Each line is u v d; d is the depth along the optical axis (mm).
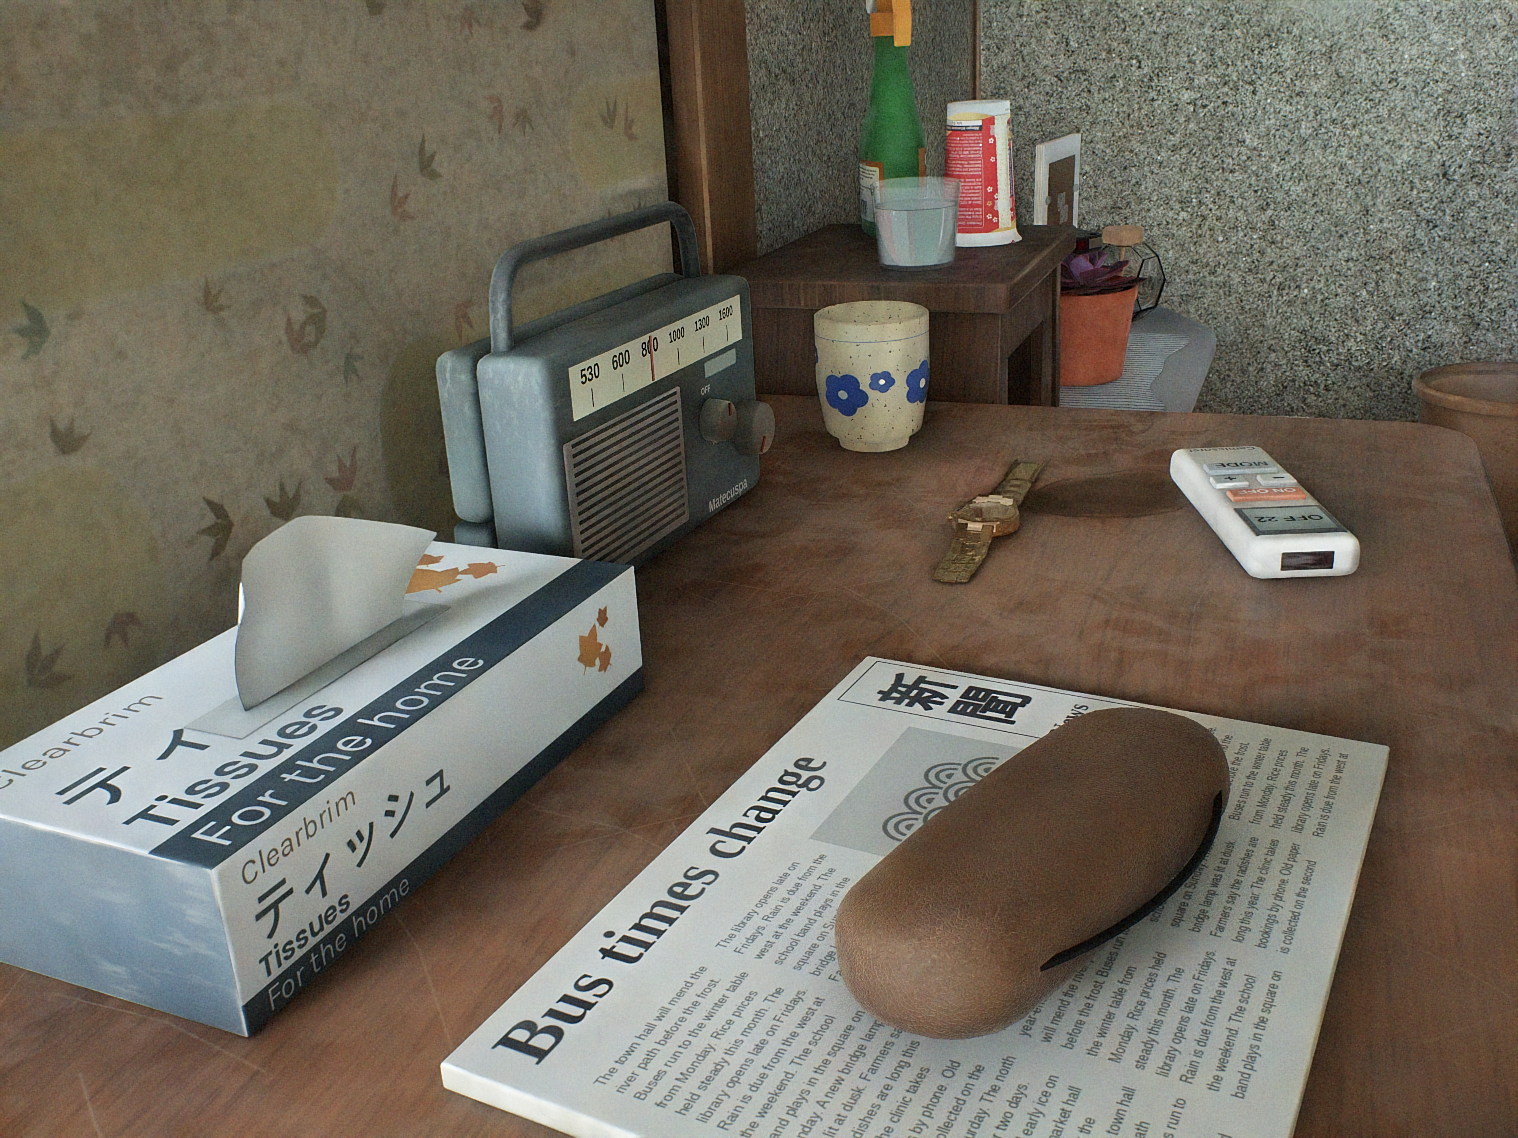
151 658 643
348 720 455
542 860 474
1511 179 1716
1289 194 1810
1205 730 445
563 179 948
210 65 646
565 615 528
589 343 644
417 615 532
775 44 1247
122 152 604
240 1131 364
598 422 654
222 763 433
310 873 414
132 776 428
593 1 965
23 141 558
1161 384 1467
